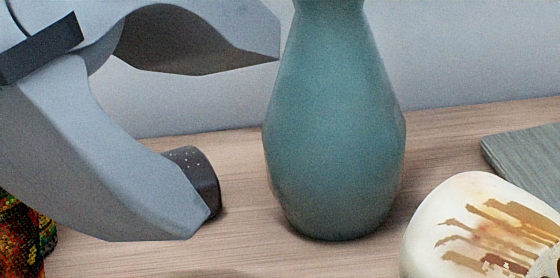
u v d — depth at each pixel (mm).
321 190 660
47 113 456
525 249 554
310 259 673
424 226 586
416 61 783
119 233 519
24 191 518
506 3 772
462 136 766
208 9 500
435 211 585
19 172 506
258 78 777
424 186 724
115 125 471
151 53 546
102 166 468
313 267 667
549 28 783
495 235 564
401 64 783
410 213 703
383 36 773
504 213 574
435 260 574
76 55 464
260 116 789
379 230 691
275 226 699
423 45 779
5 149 497
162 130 786
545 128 748
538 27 782
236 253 680
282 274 663
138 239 521
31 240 588
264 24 523
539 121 776
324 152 650
